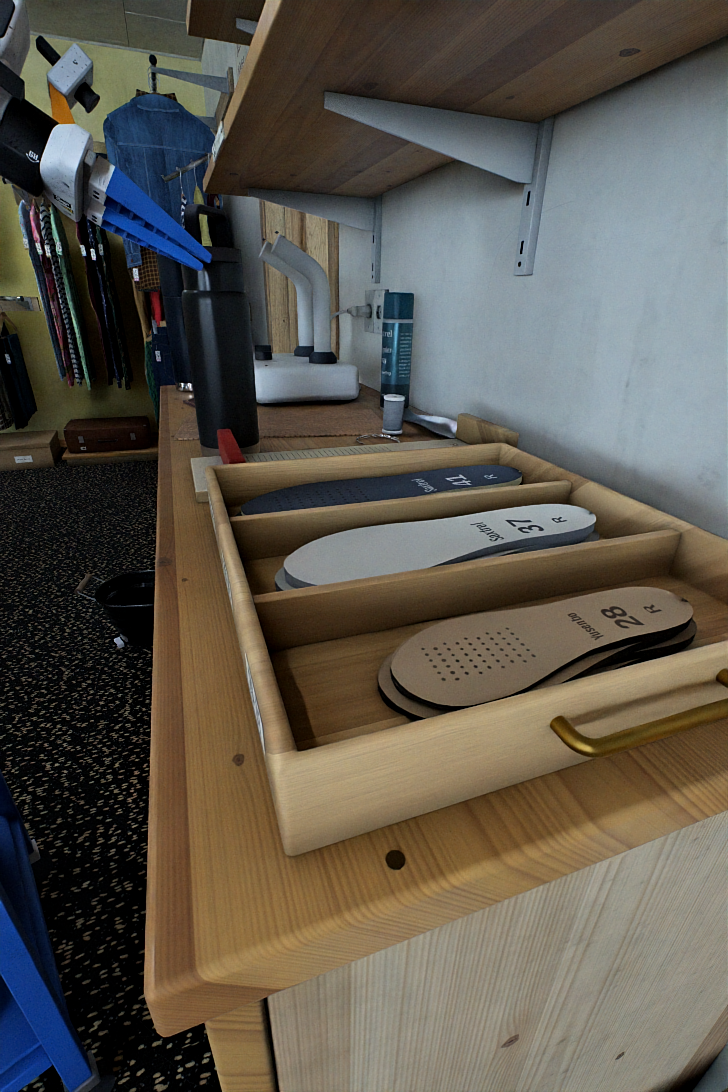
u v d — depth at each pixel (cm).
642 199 48.0
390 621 29.6
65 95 39.9
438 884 17.5
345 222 101.6
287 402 97.0
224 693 25.6
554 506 40.2
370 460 49.4
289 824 17.3
